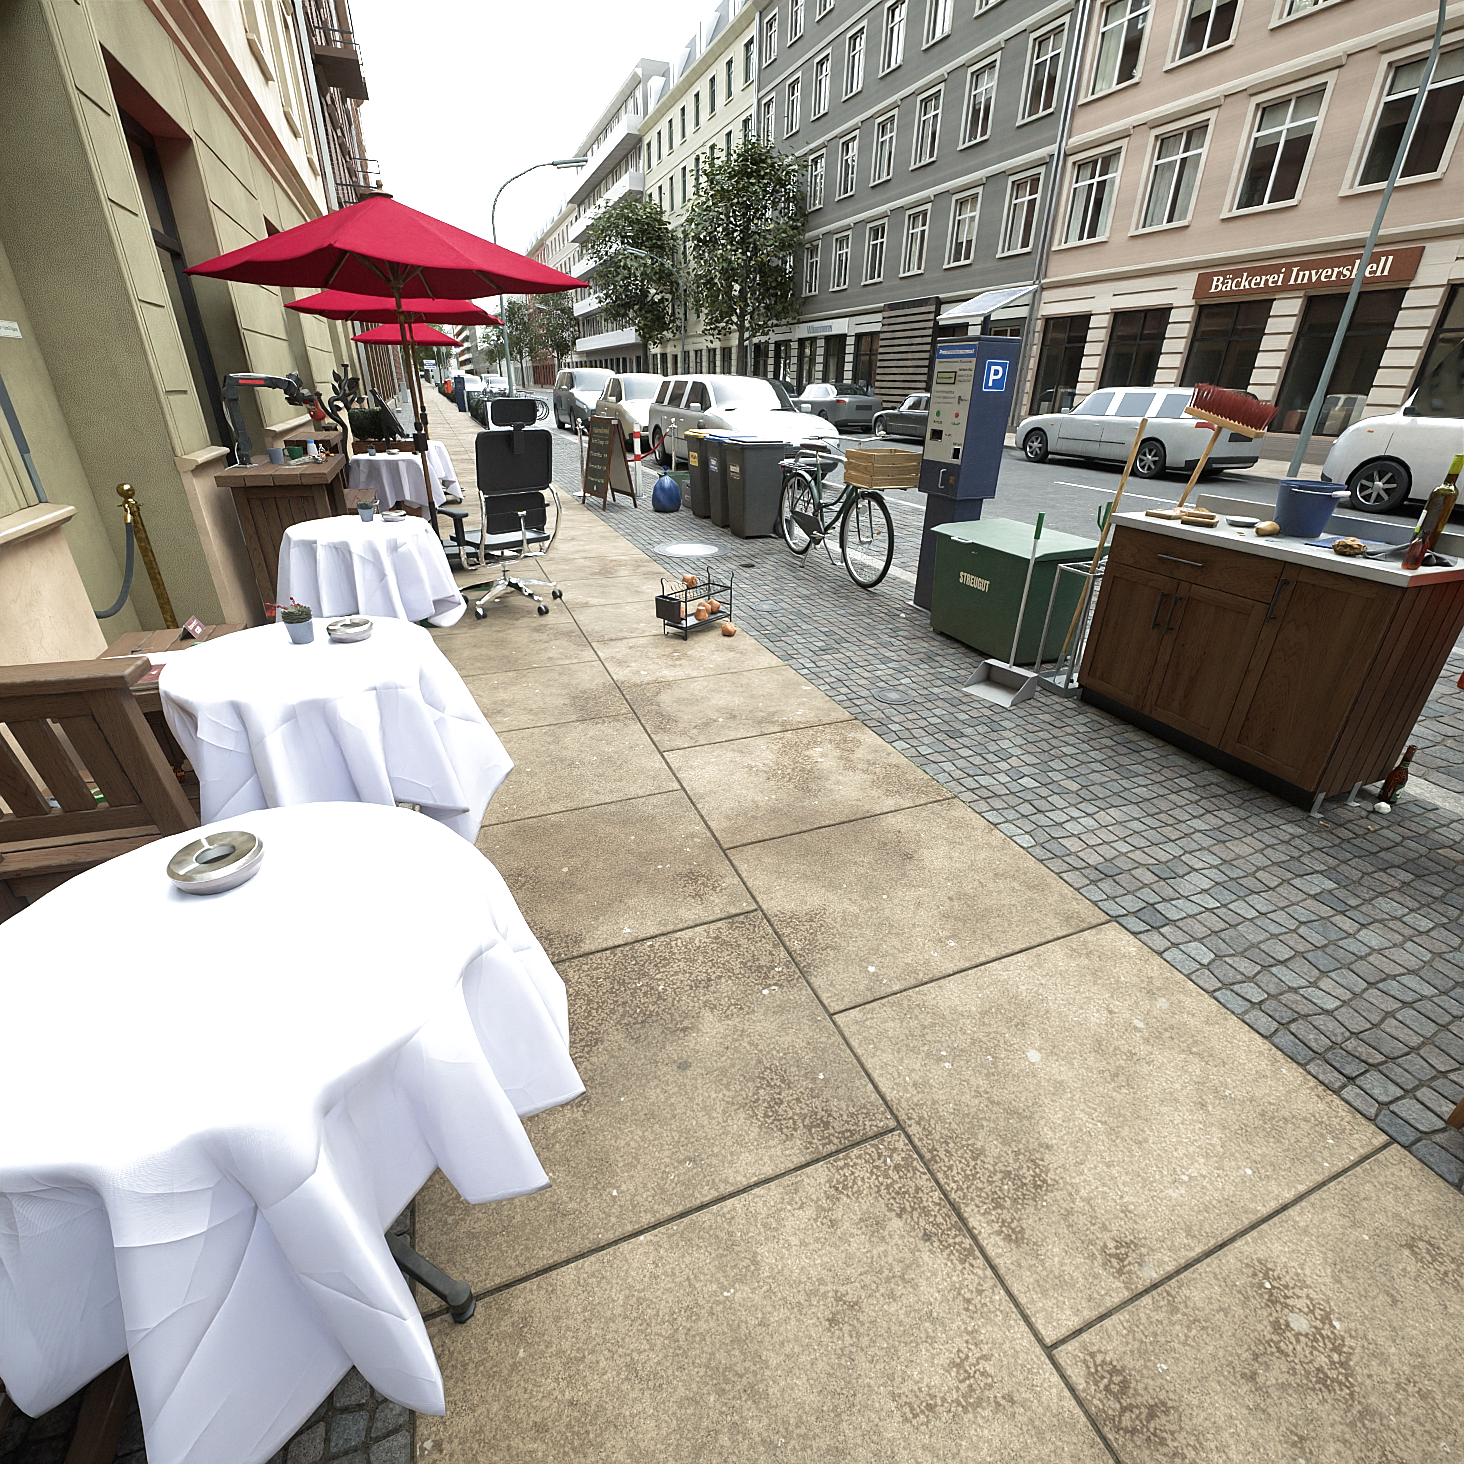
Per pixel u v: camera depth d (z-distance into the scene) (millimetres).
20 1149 636
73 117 2812
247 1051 740
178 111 4287
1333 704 2400
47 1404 728
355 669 1712
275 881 992
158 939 885
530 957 1172
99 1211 705
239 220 5525
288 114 9514
